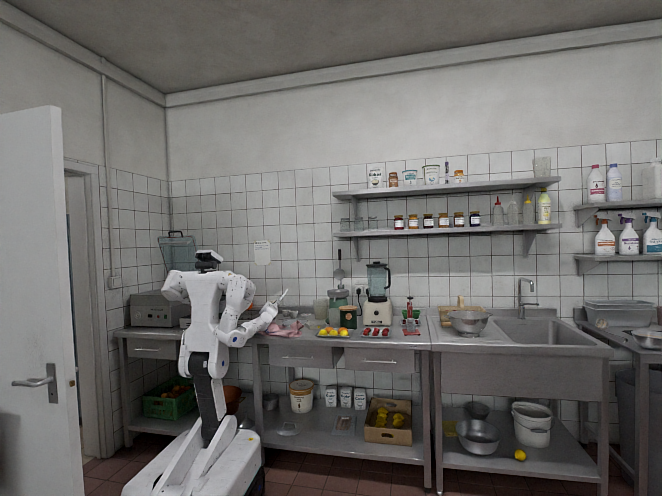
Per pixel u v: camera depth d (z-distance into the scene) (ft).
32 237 3.883
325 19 6.721
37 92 6.329
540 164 7.541
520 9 6.573
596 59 7.225
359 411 8.093
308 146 8.806
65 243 3.900
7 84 5.834
